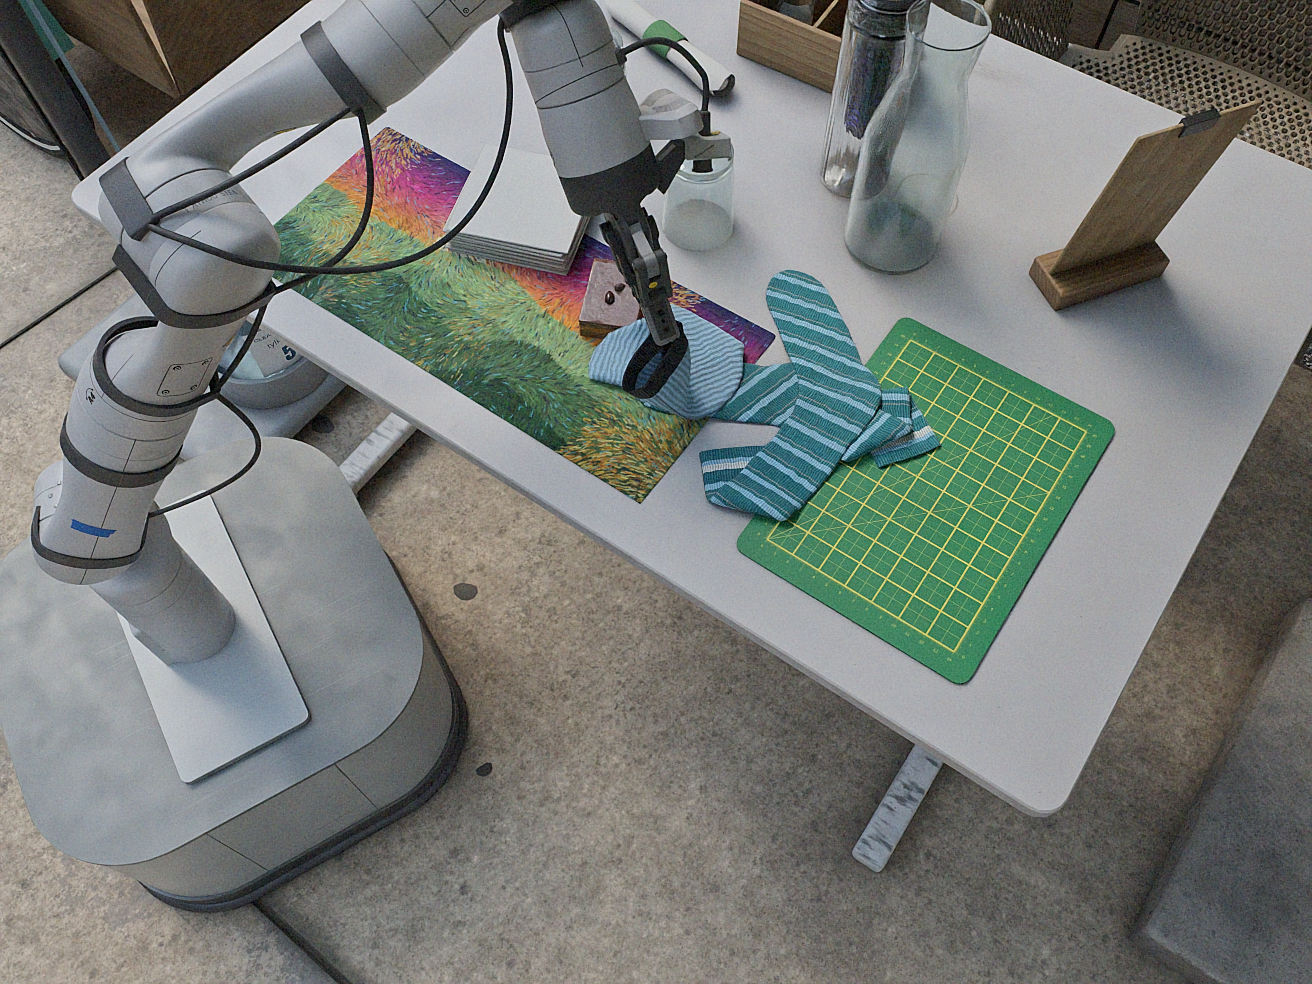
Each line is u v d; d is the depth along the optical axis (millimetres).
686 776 1556
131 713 1291
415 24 743
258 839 1332
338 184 1145
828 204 1135
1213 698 1612
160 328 796
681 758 1568
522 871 1495
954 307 1072
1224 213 1129
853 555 942
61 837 1225
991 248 1107
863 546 946
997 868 1498
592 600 1683
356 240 811
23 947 1450
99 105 2182
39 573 1376
